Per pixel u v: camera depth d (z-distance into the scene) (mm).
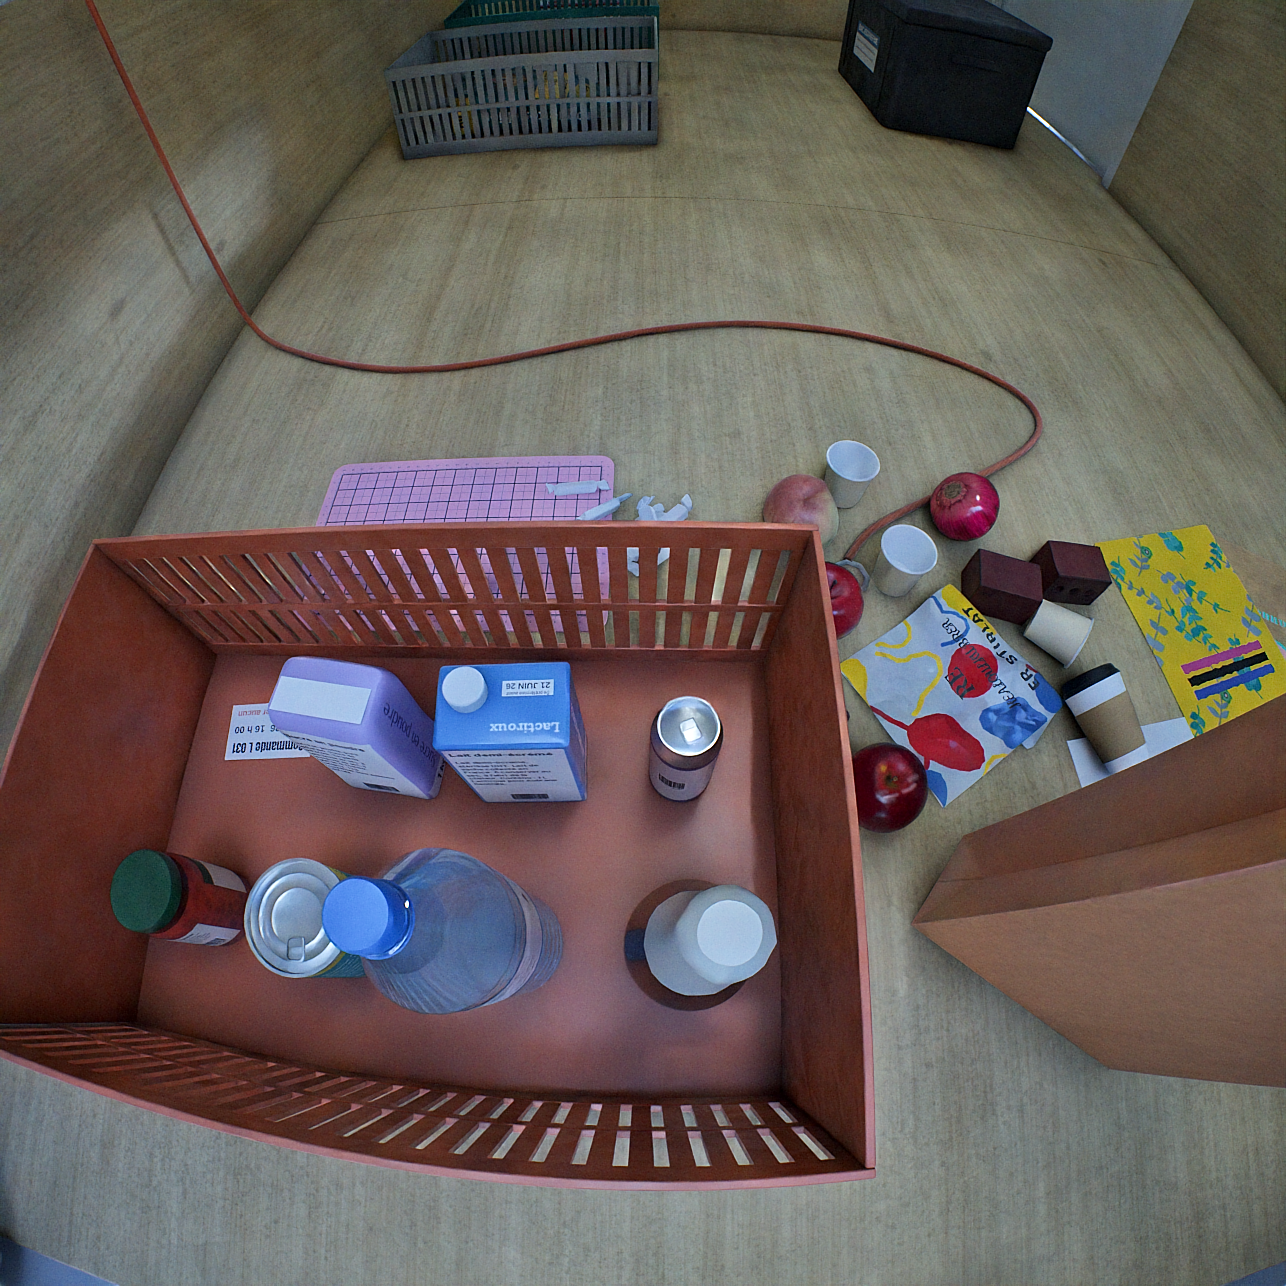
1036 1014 458
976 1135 419
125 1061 326
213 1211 384
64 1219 361
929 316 919
